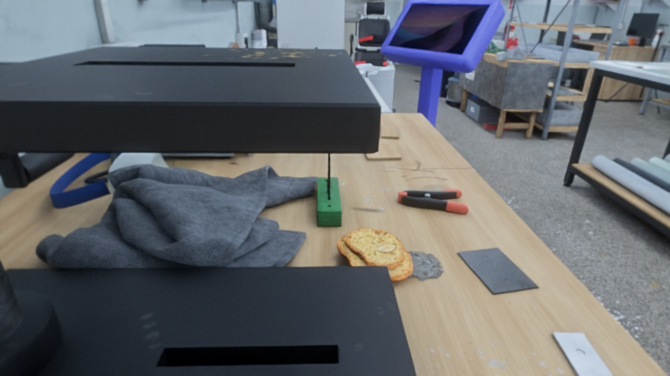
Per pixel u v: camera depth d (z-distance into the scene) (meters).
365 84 0.143
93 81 0.140
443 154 0.721
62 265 0.345
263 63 0.192
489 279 0.387
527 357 0.303
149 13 1.052
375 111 0.116
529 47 4.071
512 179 2.895
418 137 0.813
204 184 0.547
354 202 0.538
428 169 0.653
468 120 4.396
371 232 0.424
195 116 0.114
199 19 1.498
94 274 0.338
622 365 0.297
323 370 0.254
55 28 0.672
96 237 0.358
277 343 0.274
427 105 2.090
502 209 0.528
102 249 0.349
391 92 3.476
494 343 0.316
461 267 0.408
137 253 0.363
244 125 0.116
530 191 2.710
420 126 0.888
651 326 1.559
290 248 0.422
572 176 2.761
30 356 0.239
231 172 0.626
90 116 0.113
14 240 0.437
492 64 3.793
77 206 0.512
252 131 0.117
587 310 0.352
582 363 0.295
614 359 0.302
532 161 3.248
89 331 0.280
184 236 0.349
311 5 2.645
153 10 1.078
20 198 0.530
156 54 0.215
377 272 0.349
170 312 0.299
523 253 0.433
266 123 0.116
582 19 6.594
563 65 3.488
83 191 0.474
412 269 0.390
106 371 0.250
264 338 0.278
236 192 0.513
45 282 0.327
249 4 2.592
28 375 0.240
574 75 6.835
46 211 0.498
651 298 1.714
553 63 3.603
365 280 0.339
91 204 0.518
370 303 0.313
